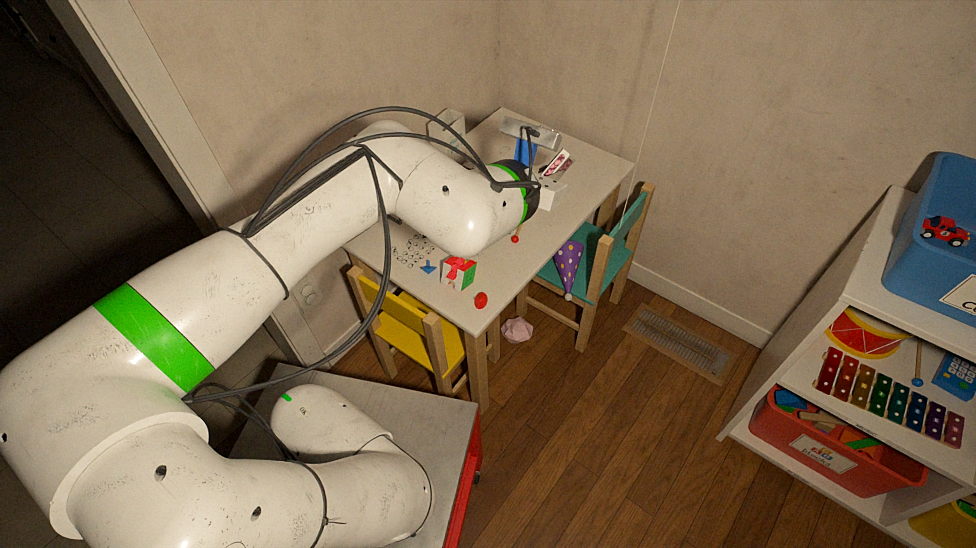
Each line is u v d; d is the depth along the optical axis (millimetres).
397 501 658
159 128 861
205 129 935
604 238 1234
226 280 511
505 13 1432
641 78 1295
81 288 1860
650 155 1426
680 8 1128
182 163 921
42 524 1360
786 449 1324
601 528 1312
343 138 1210
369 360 1638
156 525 362
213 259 514
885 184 1091
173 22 810
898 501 1204
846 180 1136
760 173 1254
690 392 1536
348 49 1099
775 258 1381
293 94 1045
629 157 1477
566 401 1530
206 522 373
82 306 1809
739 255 1450
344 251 1414
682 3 1119
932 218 992
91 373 437
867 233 1033
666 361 1603
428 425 1043
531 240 1265
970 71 889
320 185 569
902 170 1053
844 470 1230
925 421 1069
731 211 1375
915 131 996
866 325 1102
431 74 1344
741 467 1395
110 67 775
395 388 1096
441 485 968
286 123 1066
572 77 1426
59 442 393
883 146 1048
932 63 915
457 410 1061
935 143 988
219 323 505
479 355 1240
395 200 637
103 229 2046
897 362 1154
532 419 1499
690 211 1461
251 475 439
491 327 1458
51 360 437
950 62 899
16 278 1899
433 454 1005
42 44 2670
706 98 1220
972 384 1087
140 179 2232
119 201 2147
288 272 562
